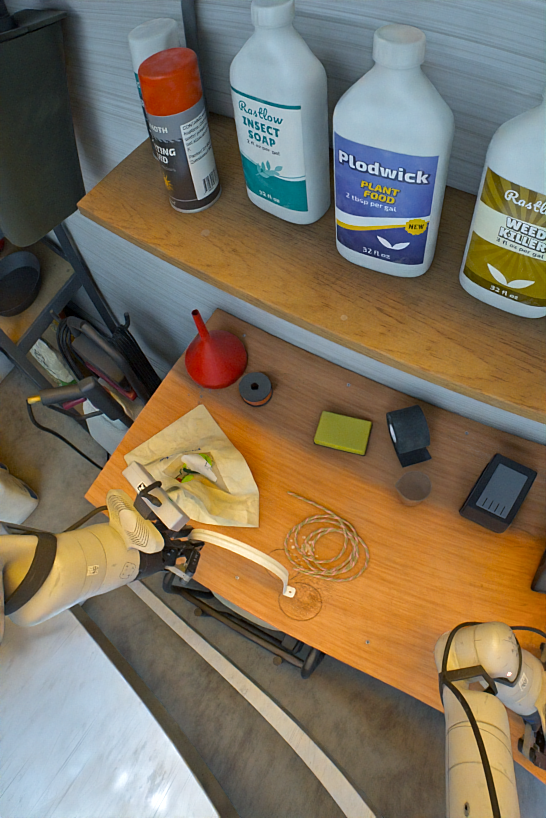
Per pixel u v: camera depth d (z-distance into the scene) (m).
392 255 0.487
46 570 0.333
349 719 1.091
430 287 0.507
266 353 1.059
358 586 0.732
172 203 0.554
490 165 0.394
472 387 0.433
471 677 0.418
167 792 0.612
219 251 0.519
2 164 0.630
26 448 1.532
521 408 0.423
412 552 0.787
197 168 0.519
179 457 0.801
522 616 0.694
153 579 1.298
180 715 1.074
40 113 0.668
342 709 1.104
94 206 0.552
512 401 0.425
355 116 0.393
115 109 0.798
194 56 0.453
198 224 0.544
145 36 0.489
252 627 1.163
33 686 0.674
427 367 0.445
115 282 1.390
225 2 0.555
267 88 0.434
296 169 0.492
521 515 0.843
